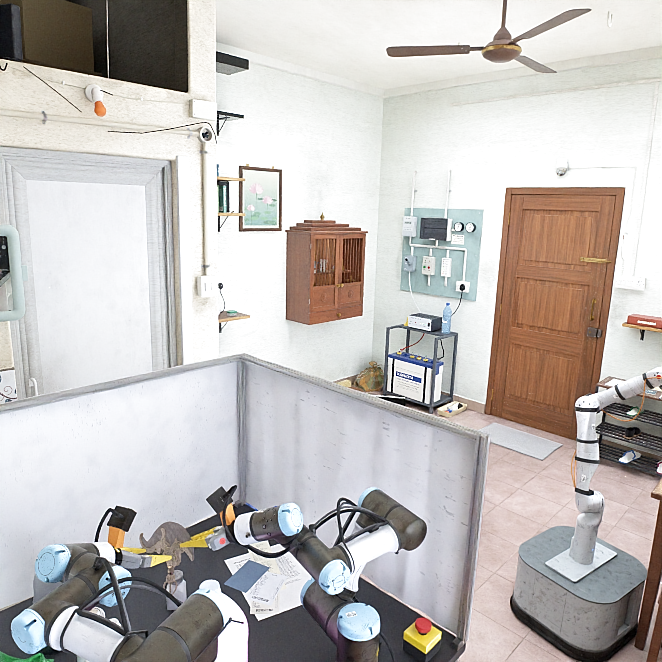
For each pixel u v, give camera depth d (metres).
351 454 1.528
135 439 1.589
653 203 3.717
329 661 1.255
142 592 1.462
